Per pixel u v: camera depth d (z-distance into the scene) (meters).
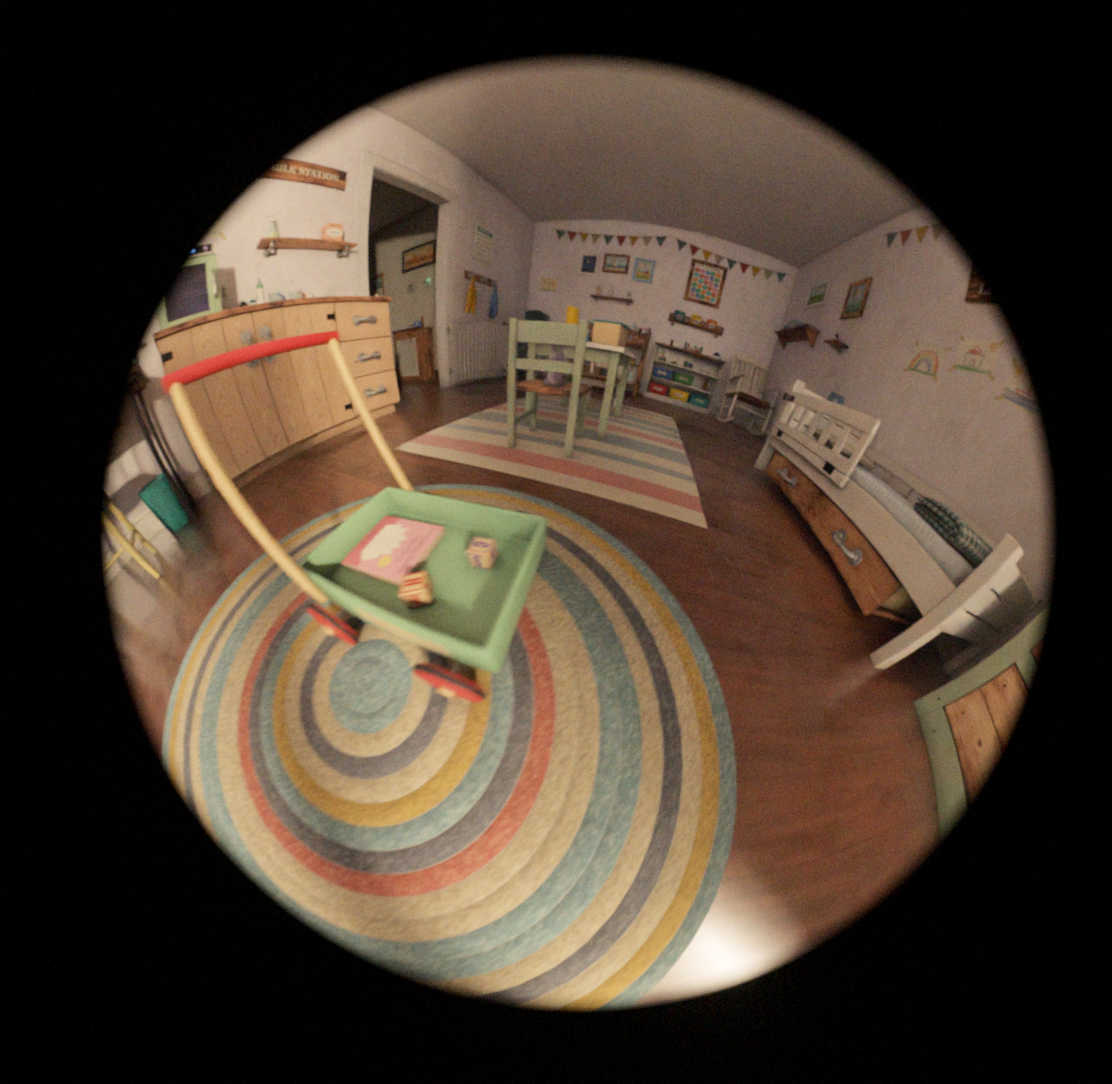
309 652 0.265
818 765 0.215
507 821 0.180
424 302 2.162
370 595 0.319
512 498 0.705
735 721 0.303
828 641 0.427
